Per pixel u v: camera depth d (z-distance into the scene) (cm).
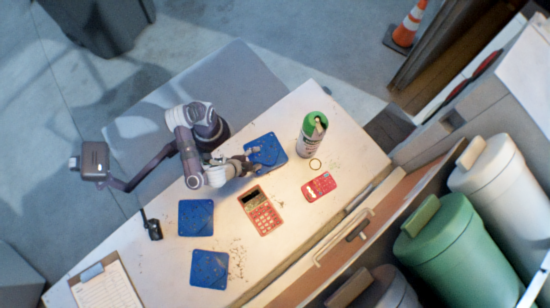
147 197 99.4
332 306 36.3
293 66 189.0
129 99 180.7
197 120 71.1
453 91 67.7
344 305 36.4
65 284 73.7
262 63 116.0
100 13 146.2
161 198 82.6
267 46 193.6
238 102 110.6
